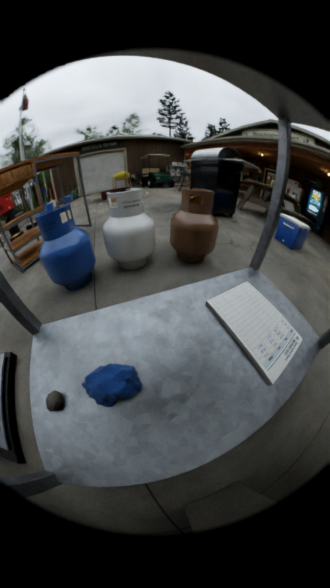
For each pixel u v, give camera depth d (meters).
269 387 0.202
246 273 0.482
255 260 0.478
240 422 0.165
